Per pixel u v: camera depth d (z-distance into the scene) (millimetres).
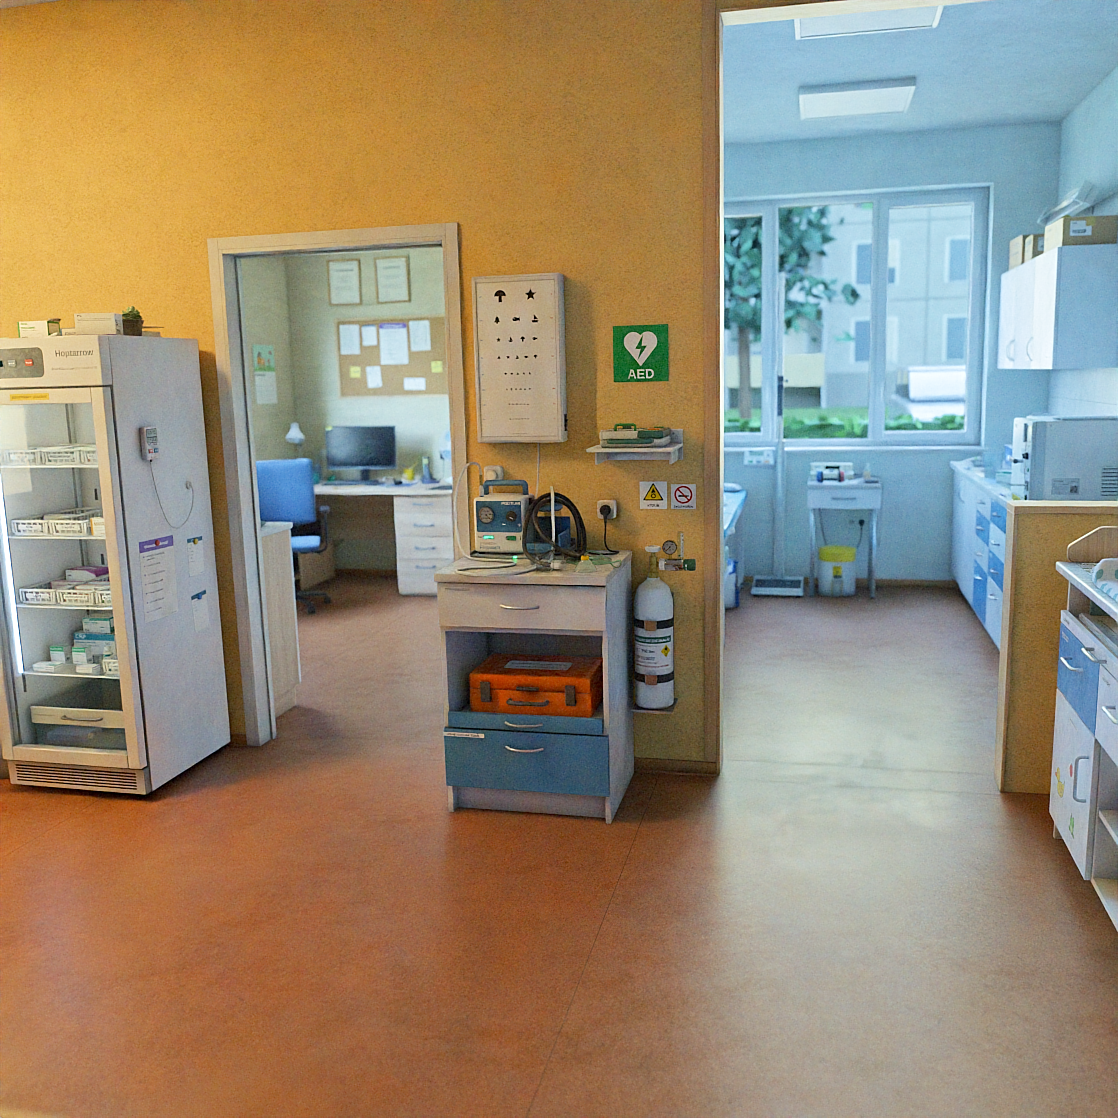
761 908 2996
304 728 4654
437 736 4507
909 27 4562
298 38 3883
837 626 6232
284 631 4876
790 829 3506
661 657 3803
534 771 3600
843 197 7123
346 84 3872
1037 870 3170
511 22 3698
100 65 4083
